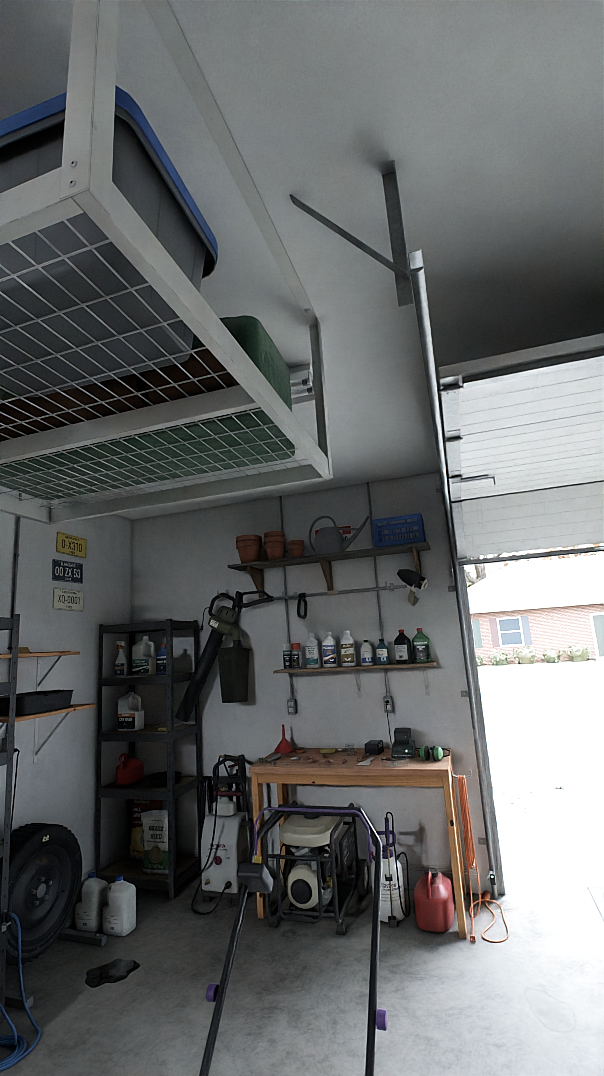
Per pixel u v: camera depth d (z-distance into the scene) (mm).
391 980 2307
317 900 2785
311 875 2817
